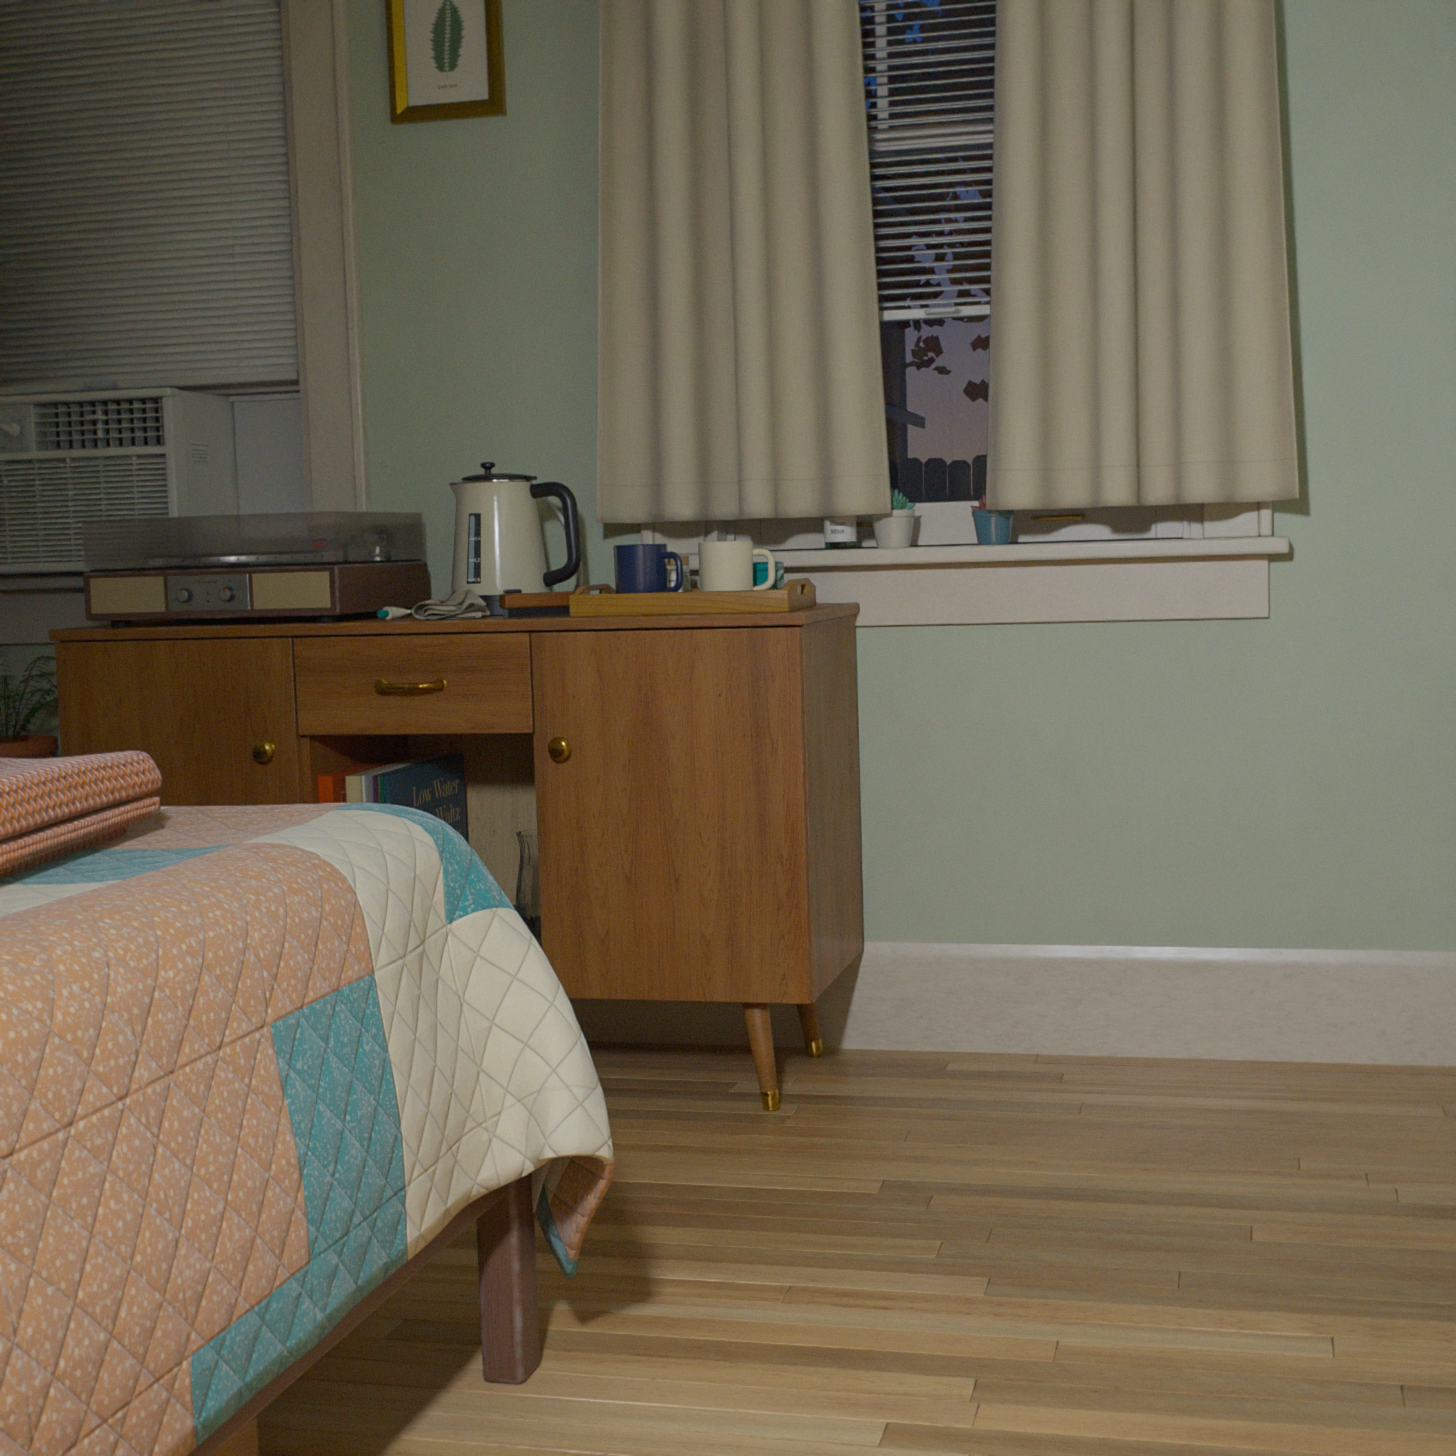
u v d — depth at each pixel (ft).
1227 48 10.162
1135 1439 6.372
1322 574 10.578
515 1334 6.903
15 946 4.535
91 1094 4.499
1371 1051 10.701
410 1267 6.068
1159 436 10.489
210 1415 4.828
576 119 11.291
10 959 4.458
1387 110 10.292
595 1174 6.666
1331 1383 6.739
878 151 11.173
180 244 11.986
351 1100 5.653
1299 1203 8.537
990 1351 7.092
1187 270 10.073
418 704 10.286
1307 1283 7.633
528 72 11.331
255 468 12.296
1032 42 10.195
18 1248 4.178
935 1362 7.012
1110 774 10.933
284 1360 5.195
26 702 11.870
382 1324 7.518
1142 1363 6.948
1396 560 10.485
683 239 10.688
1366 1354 6.964
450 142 11.476
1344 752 10.636
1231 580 10.635
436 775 11.119
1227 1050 10.878
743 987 10.019
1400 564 10.482
